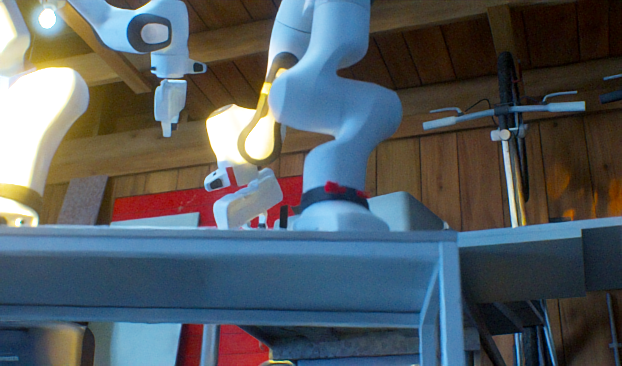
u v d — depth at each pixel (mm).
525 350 2854
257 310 1520
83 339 2198
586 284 1877
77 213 4579
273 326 2185
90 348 2249
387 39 3902
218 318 1517
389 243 1184
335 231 1195
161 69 1871
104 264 1325
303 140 4334
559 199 3737
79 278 1395
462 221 3849
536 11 3670
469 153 3992
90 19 1832
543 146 3878
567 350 3436
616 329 3407
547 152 3858
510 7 3365
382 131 1484
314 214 1339
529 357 2837
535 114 3943
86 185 4692
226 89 4367
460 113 2905
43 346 2206
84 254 1213
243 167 1874
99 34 1862
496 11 3329
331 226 1278
